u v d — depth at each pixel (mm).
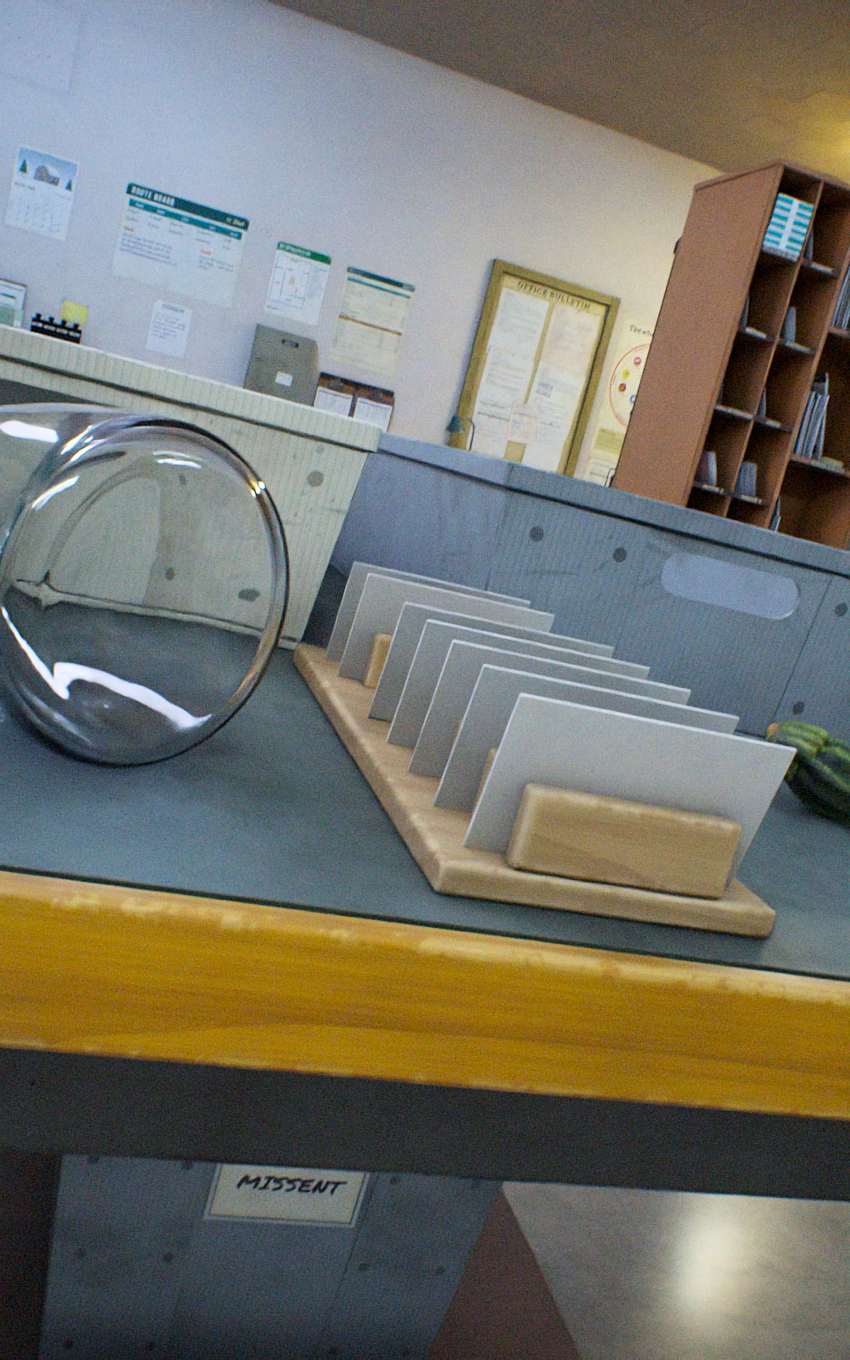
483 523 639
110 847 299
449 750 401
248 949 281
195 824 330
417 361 7210
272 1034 288
